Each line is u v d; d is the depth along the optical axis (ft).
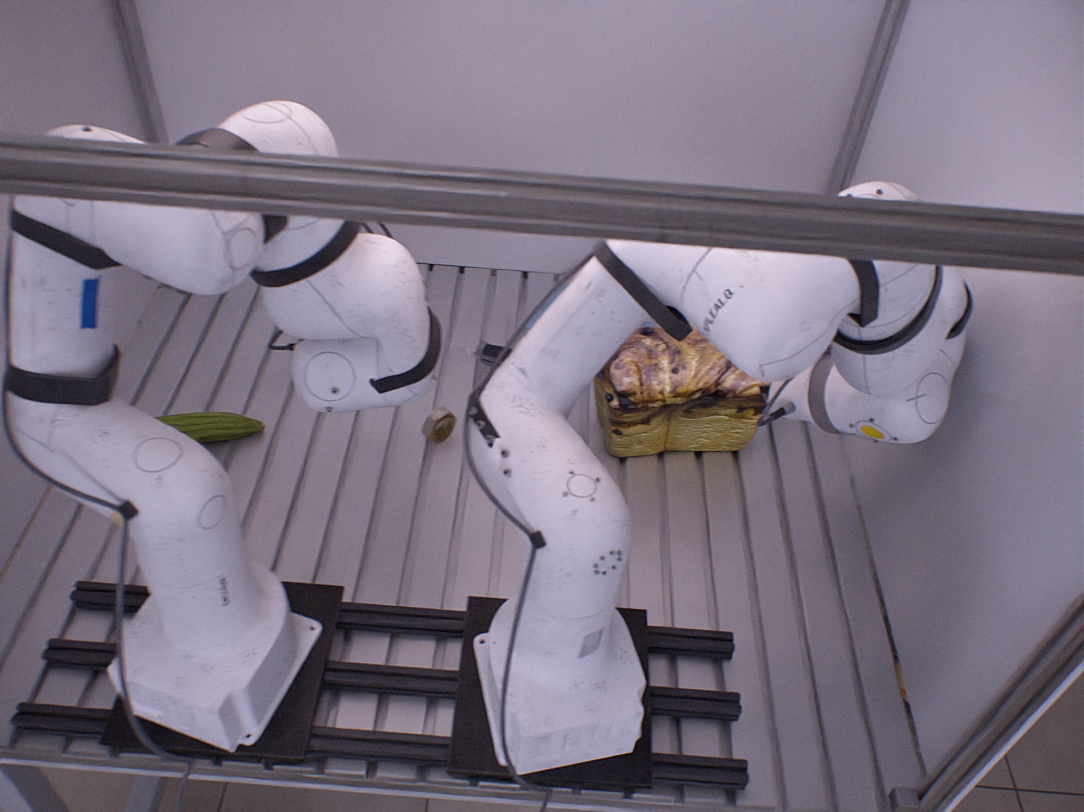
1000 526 2.441
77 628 2.955
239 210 1.327
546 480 2.172
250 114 2.009
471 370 3.895
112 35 3.569
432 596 3.108
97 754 2.686
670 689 2.839
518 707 2.487
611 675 2.568
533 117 3.839
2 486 3.059
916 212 1.311
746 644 3.039
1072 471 2.135
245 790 4.943
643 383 3.284
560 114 3.823
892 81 3.483
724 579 3.216
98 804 4.852
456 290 4.332
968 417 2.668
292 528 3.275
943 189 2.957
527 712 2.478
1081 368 2.130
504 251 4.325
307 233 2.151
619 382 3.286
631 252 2.197
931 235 1.290
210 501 2.176
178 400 3.686
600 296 2.248
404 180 1.292
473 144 3.943
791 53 3.587
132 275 3.908
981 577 2.521
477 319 4.130
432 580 3.152
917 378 2.371
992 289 2.583
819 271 1.940
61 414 2.216
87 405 2.237
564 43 3.612
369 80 3.766
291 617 2.906
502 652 2.601
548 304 4.193
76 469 2.179
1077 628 1.960
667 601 3.188
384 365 2.581
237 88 3.823
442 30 3.603
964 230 1.282
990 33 2.711
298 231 2.138
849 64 3.604
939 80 3.052
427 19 3.576
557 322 2.276
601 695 2.524
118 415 2.237
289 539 3.241
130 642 2.563
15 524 3.155
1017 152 2.501
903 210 1.311
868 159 3.684
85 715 2.688
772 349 1.955
